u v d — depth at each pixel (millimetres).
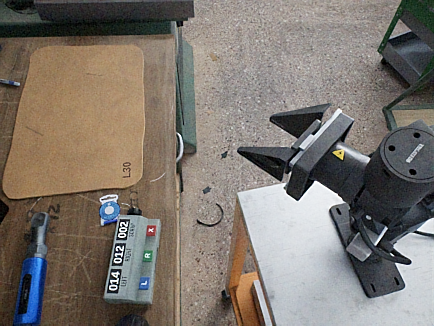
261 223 765
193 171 1871
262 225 763
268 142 1974
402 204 377
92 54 1032
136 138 894
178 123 1702
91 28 1241
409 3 1921
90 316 694
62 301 706
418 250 746
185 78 2047
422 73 2004
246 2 2555
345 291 701
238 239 945
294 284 705
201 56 2283
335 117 455
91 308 702
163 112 943
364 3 2583
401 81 2221
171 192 829
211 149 1941
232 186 1834
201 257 1650
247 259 1651
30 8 1249
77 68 1004
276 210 781
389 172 346
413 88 1654
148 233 733
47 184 826
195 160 1904
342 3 2577
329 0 2589
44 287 702
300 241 748
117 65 1013
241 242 971
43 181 829
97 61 1019
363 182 415
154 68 1018
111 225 786
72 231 777
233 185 1837
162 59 1036
